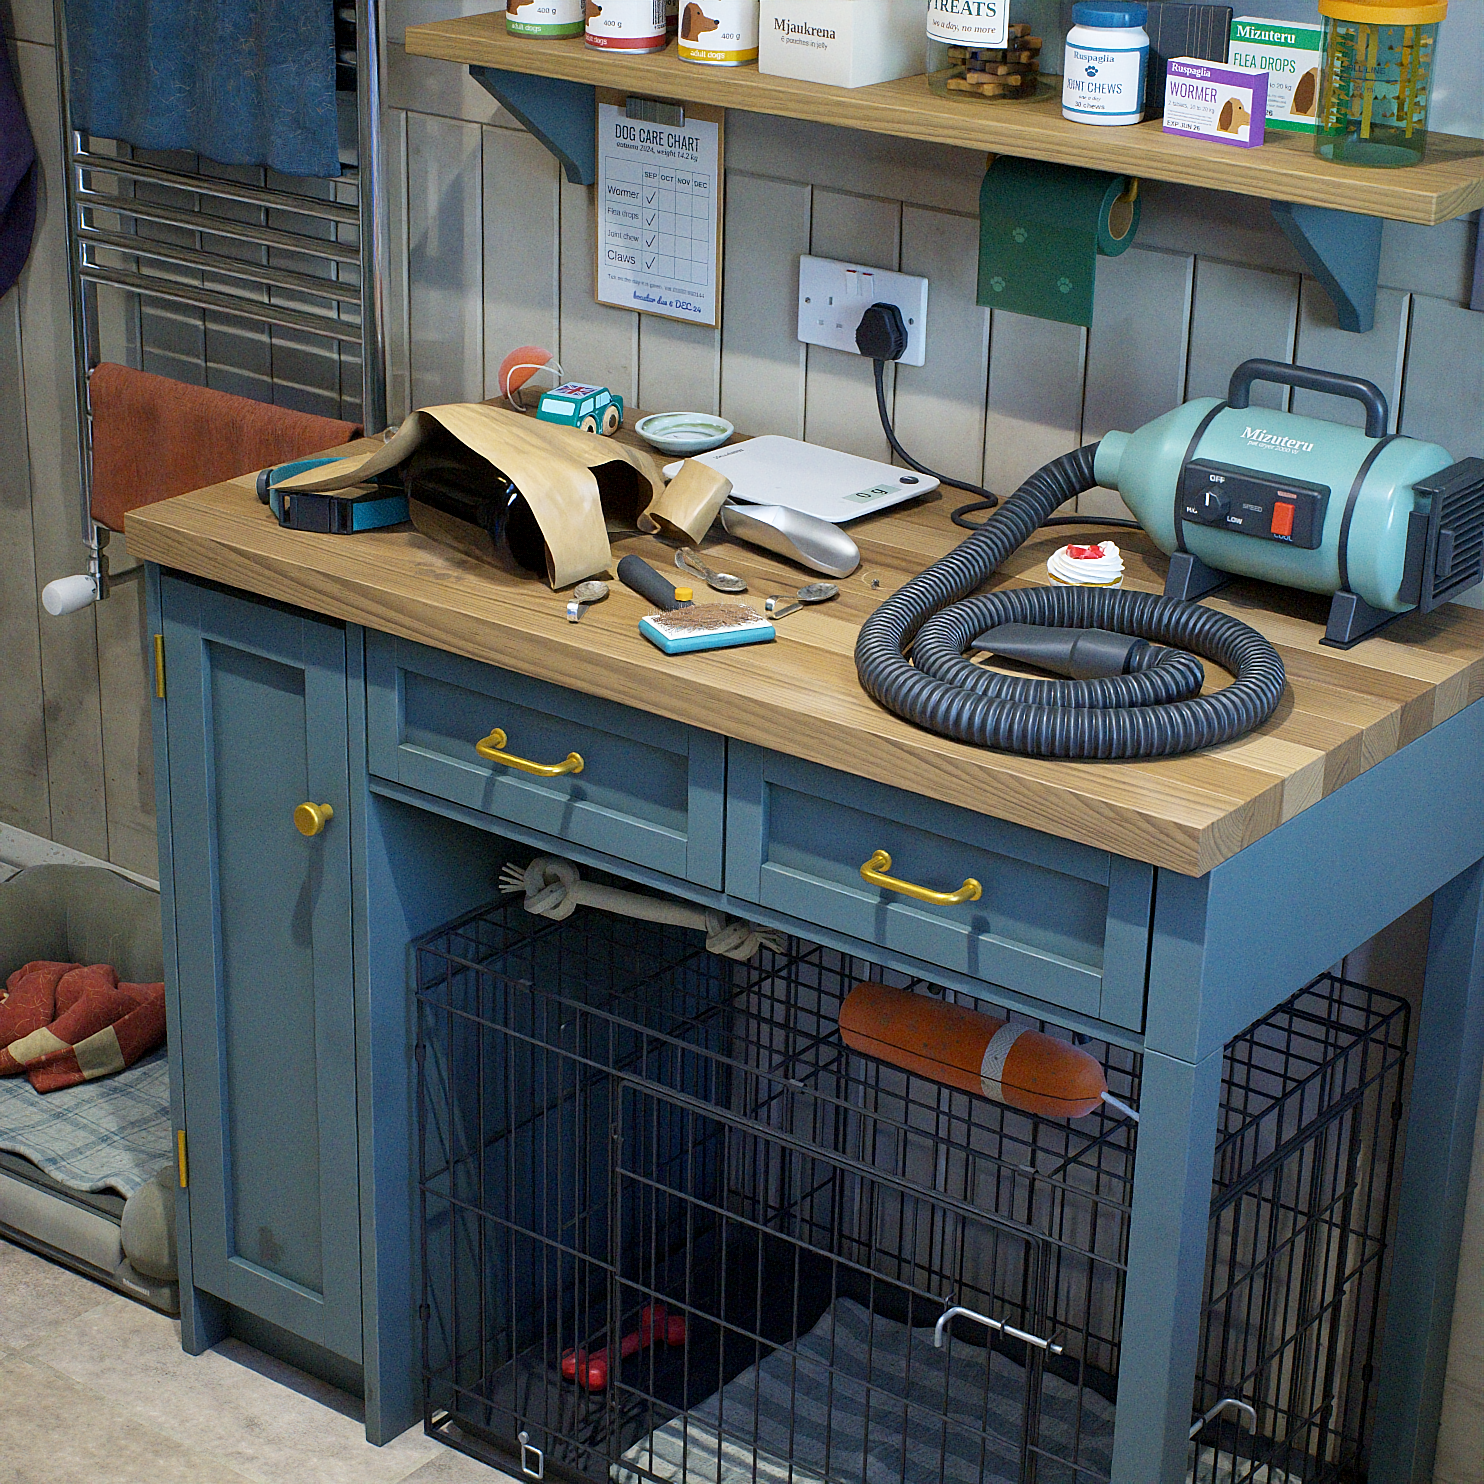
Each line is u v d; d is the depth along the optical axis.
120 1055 3.679
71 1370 3.252
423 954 3.006
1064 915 2.461
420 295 3.439
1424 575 2.635
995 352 3.015
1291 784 2.429
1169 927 2.391
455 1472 3.105
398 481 3.012
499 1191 3.195
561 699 2.702
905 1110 3.305
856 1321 3.327
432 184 3.384
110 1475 3.086
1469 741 2.696
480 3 3.273
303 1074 3.064
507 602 2.738
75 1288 3.395
